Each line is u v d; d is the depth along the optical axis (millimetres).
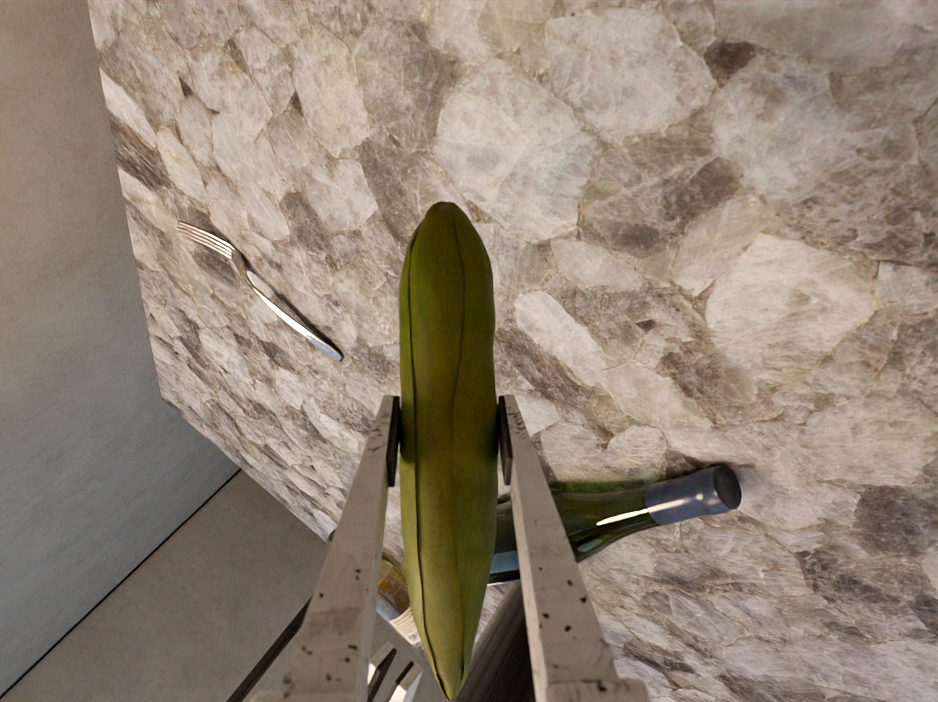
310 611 122
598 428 406
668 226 273
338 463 771
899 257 225
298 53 330
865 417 281
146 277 713
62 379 1349
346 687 109
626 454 407
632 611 570
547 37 245
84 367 1393
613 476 434
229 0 332
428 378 175
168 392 1044
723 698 588
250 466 1065
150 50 405
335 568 132
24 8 660
